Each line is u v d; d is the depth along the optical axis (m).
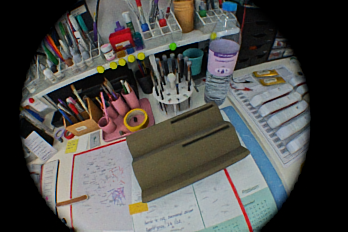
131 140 0.395
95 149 0.466
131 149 0.389
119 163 0.422
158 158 0.353
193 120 0.405
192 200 0.330
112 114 0.520
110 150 0.455
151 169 0.347
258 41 0.471
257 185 0.320
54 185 0.414
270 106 0.400
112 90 0.433
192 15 0.388
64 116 0.467
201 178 0.323
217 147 0.360
